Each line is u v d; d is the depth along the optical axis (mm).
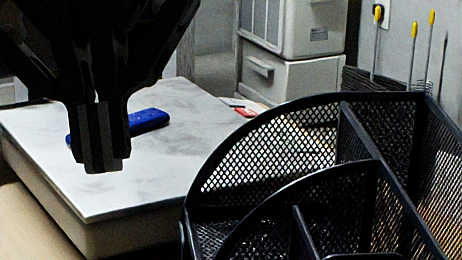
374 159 658
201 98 1036
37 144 924
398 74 3048
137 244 849
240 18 3272
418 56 2939
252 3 3182
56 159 894
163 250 878
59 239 894
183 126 967
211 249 757
